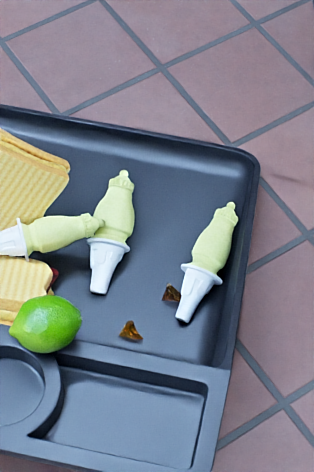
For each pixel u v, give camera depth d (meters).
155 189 1.148
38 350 0.885
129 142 1.170
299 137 1.200
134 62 1.252
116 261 1.070
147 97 1.223
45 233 1.023
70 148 1.173
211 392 0.899
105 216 1.067
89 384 0.930
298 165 1.178
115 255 1.065
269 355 1.046
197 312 1.066
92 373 0.935
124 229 1.070
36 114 1.168
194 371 0.909
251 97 1.230
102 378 0.934
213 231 1.056
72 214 1.125
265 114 1.217
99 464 0.859
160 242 1.110
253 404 1.016
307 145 1.195
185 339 1.049
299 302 1.081
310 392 1.026
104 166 1.162
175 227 1.121
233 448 0.991
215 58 1.262
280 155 1.185
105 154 1.171
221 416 0.887
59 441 0.899
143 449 0.899
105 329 1.051
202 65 1.254
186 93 1.229
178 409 0.920
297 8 1.316
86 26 1.282
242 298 0.977
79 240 1.107
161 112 1.211
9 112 1.173
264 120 1.212
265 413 1.012
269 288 1.089
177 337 1.050
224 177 1.161
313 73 1.256
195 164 1.166
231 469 0.979
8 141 1.016
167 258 1.100
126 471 0.857
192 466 0.862
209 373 0.908
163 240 1.112
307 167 1.177
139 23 1.288
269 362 1.042
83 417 0.912
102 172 1.157
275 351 1.049
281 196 1.154
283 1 1.322
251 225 1.056
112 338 1.046
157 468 0.859
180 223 1.125
